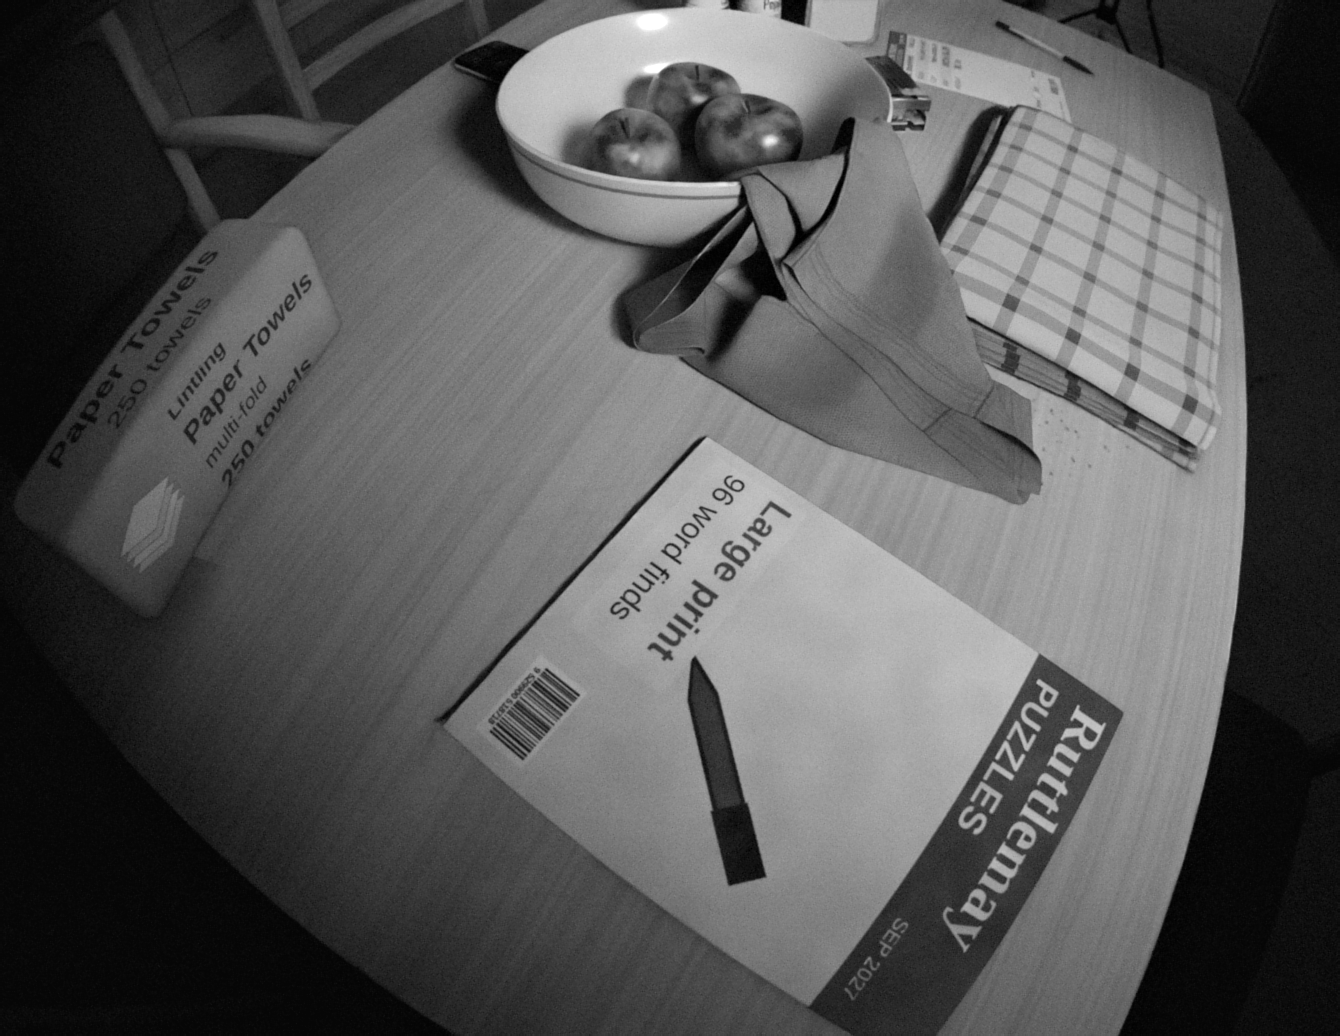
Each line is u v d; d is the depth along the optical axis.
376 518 0.413
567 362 0.466
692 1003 0.292
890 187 0.453
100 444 0.322
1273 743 0.619
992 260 0.479
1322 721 1.051
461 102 0.635
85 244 0.791
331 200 0.565
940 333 0.443
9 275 0.684
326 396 0.458
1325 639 1.134
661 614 0.380
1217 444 0.438
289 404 0.456
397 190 0.565
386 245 0.529
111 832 0.980
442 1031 0.876
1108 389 0.425
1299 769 0.601
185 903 0.936
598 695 0.360
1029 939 0.298
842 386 0.433
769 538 0.400
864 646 0.371
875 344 0.450
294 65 0.892
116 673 0.362
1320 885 0.892
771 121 0.478
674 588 0.387
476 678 0.369
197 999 0.854
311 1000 0.866
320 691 0.363
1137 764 0.338
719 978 0.298
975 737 0.346
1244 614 1.173
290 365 0.437
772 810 0.332
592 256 0.514
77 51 0.633
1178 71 2.373
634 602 0.383
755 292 0.491
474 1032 0.282
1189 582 0.388
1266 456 1.354
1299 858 0.927
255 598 0.389
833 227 0.431
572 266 0.509
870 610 0.380
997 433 0.435
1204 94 0.733
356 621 0.383
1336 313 1.627
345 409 0.452
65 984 0.815
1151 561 0.396
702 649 0.371
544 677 0.364
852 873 0.316
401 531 0.409
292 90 0.915
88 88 0.680
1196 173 0.615
